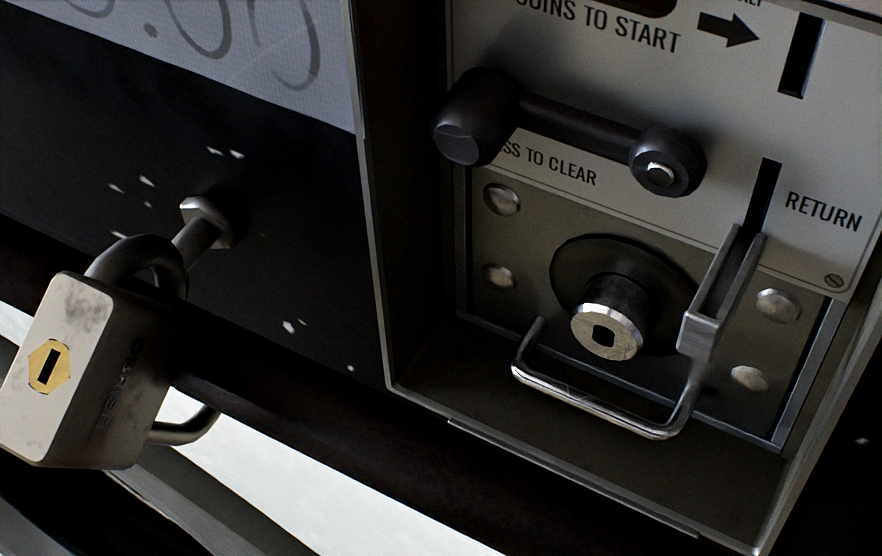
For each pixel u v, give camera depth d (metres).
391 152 0.252
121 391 0.244
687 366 0.292
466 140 0.231
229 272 0.321
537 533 0.233
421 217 0.285
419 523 0.380
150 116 0.280
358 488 0.386
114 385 0.240
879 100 0.199
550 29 0.228
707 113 0.222
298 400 0.254
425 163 0.274
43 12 0.267
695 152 0.222
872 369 0.211
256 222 0.292
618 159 0.232
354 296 0.294
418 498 0.244
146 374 0.250
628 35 0.218
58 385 0.231
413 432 0.246
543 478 0.240
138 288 0.277
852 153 0.211
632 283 0.273
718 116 0.221
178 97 0.267
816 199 0.224
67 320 0.233
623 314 0.267
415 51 0.243
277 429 0.257
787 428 0.288
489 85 0.233
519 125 0.241
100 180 0.321
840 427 0.229
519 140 0.258
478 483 0.238
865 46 0.193
